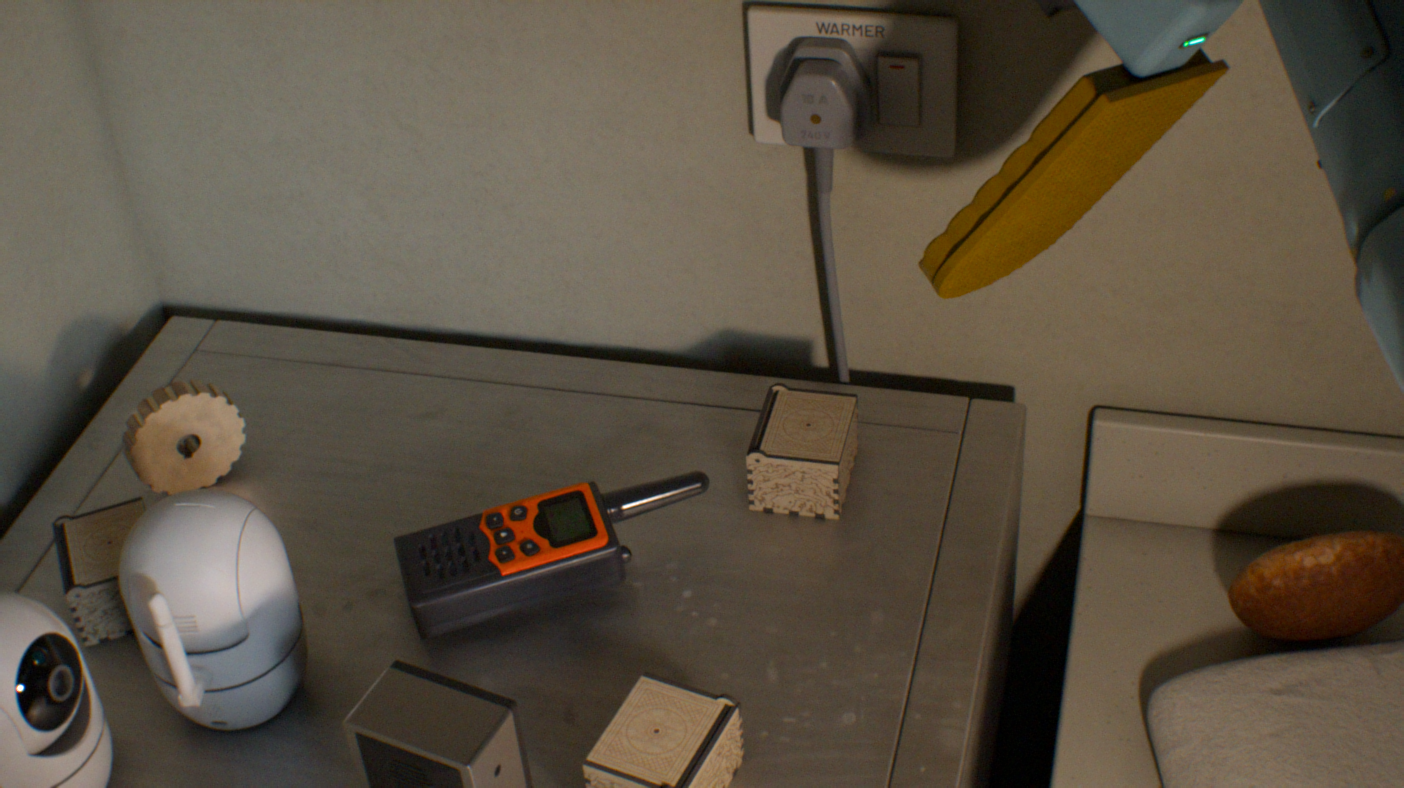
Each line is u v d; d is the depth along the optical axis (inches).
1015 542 44.88
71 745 33.73
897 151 41.12
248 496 42.55
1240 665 39.38
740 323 45.88
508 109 43.60
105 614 38.55
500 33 42.34
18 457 44.34
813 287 44.64
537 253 46.09
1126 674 41.61
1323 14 24.11
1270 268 41.13
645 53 41.73
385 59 43.57
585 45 41.98
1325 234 40.23
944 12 39.25
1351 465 42.91
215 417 42.05
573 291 46.56
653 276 45.64
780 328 45.67
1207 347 42.88
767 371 46.62
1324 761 36.93
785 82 40.16
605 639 38.19
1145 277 42.12
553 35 42.02
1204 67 32.23
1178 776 38.06
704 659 37.56
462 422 44.28
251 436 44.35
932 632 37.75
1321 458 43.00
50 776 33.33
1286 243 40.63
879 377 45.85
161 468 41.90
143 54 45.24
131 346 49.12
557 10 41.59
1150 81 31.22
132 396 45.94
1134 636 42.53
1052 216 34.64
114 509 39.98
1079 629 42.84
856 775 34.87
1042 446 45.93
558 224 45.36
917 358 45.19
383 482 42.67
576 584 38.20
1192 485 44.47
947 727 35.67
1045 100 39.95
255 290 49.26
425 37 42.91
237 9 43.71
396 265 47.48
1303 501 43.93
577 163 44.08
